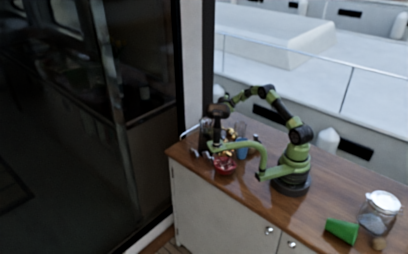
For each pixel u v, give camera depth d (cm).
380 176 143.7
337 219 114.2
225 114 97.1
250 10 608.0
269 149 151.8
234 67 444.1
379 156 312.6
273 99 122.3
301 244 110.4
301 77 413.9
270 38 443.7
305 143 115.0
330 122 334.3
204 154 141.7
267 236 123.0
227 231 143.9
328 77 414.7
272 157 146.3
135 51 207.1
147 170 200.4
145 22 185.9
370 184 138.9
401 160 298.7
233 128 168.4
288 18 549.1
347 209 118.5
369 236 107.8
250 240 133.2
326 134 322.0
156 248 196.3
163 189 224.0
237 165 140.9
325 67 447.1
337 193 125.9
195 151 141.4
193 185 147.8
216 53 497.7
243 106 418.3
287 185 123.3
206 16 156.4
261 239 126.9
